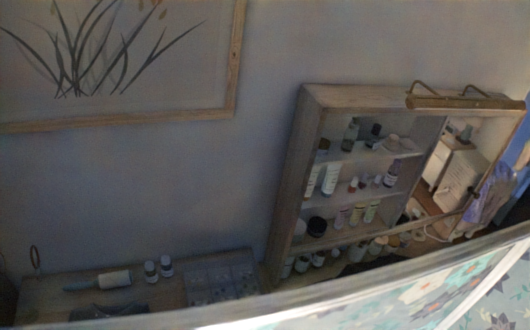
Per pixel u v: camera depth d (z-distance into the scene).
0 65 0.552
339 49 0.839
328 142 0.943
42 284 0.933
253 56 0.773
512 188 2.225
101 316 0.883
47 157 0.731
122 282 0.979
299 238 1.146
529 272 0.558
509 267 0.601
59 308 0.887
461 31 0.934
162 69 0.702
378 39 0.858
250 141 0.931
